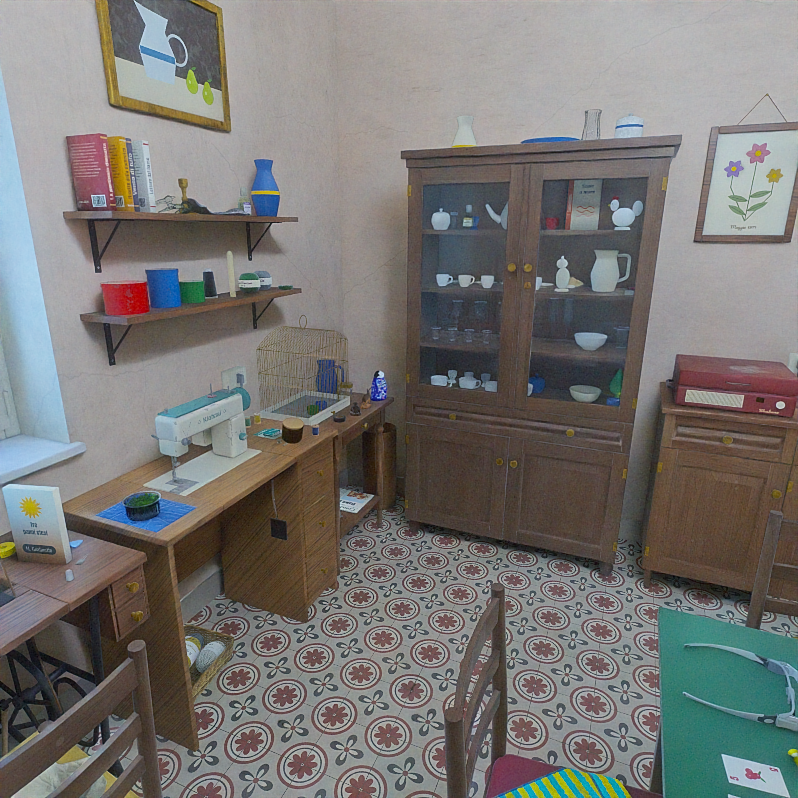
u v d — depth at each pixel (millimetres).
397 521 3126
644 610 2399
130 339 1899
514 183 2294
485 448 2679
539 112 2565
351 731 1820
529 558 2776
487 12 2539
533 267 2355
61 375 1683
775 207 2301
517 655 2145
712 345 2541
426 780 1658
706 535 2337
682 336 2580
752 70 2221
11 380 1768
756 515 2244
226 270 2299
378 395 2800
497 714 1196
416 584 2572
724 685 1049
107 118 1721
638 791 1151
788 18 2136
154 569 1577
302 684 2007
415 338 2660
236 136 2258
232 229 2303
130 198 1639
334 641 2217
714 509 2296
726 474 2247
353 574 2646
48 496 1350
